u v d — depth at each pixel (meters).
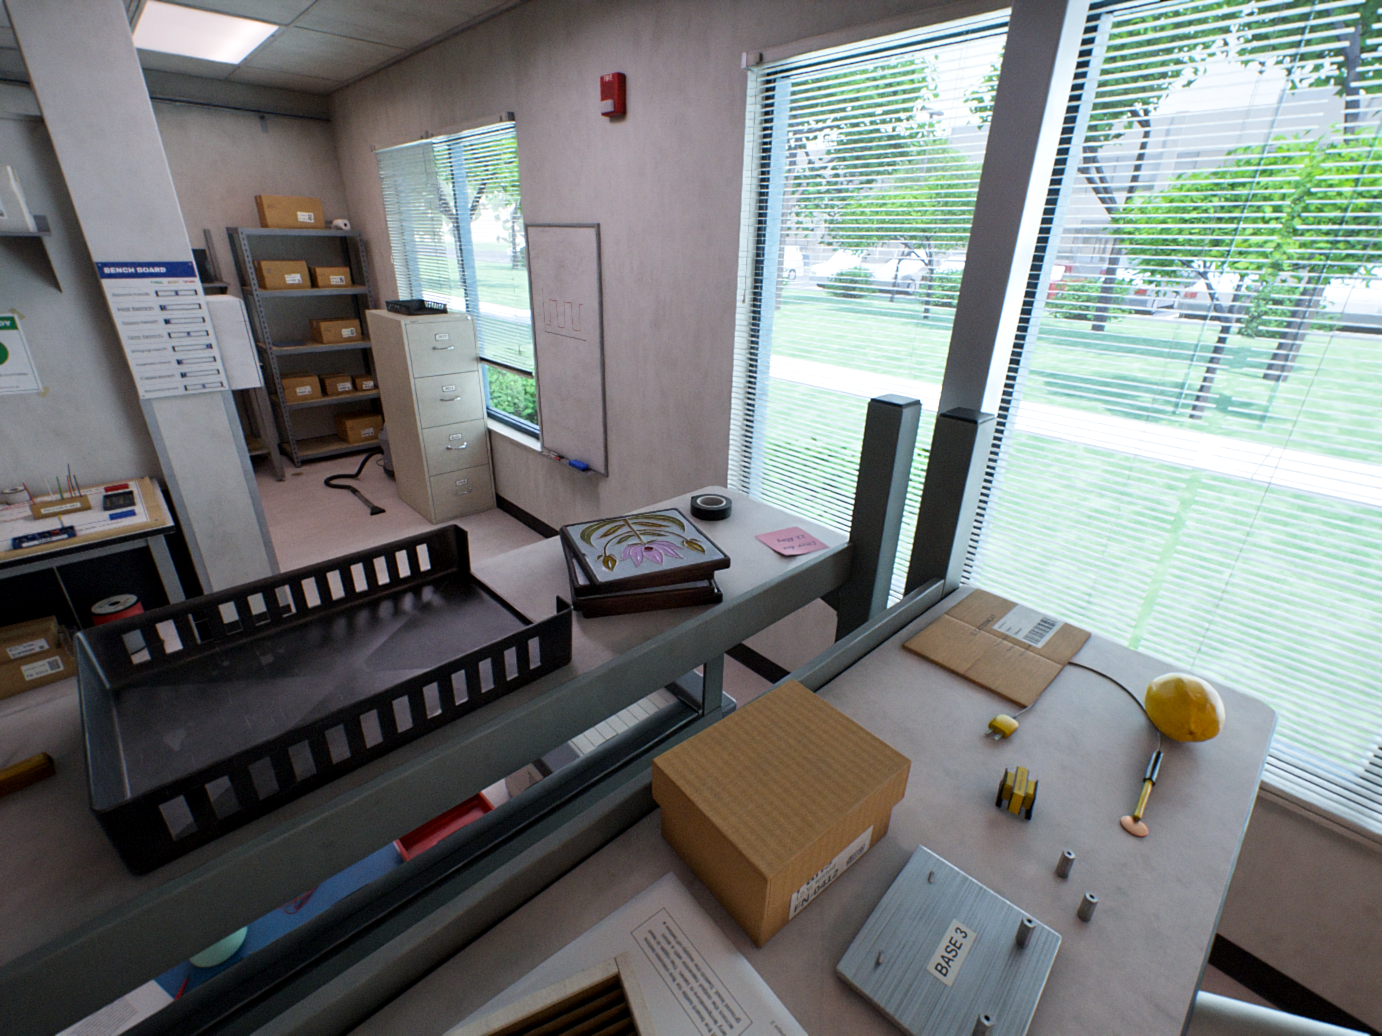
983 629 0.679
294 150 4.823
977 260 0.715
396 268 4.713
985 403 0.759
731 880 0.369
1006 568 1.852
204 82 4.370
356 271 5.359
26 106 3.869
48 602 2.523
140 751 0.496
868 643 0.642
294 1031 0.310
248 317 4.934
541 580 0.763
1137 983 0.359
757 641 2.772
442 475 4.097
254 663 0.599
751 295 2.394
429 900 0.527
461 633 0.651
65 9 2.034
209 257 4.677
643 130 2.476
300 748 0.502
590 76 2.619
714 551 0.733
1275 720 0.564
